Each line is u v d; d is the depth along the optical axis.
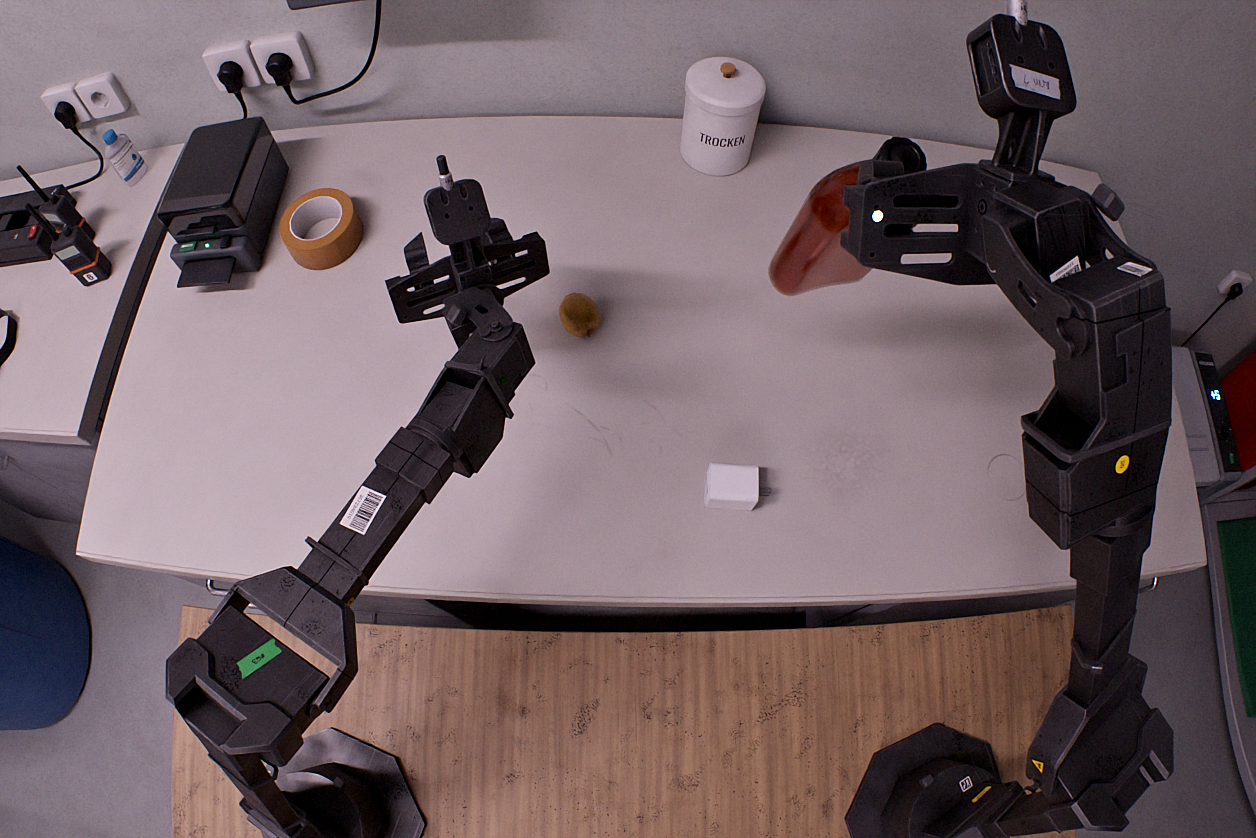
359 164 0.992
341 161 0.996
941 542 0.768
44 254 0.918
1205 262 1.239
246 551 0.755
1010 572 0.752
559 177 0.978
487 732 0.731
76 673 1.404
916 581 0.750
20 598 1.243
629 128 1.020
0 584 1.186
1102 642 0.297
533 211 0.952
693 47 0.929
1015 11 0.249
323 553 0.450
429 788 0.703
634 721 0.739
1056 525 0.266
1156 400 0.235
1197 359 1.397
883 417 0.832
